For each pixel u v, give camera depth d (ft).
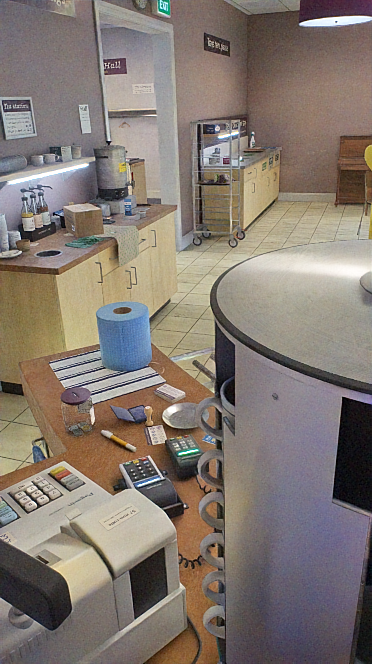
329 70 27.480
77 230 11.291
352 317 1.293
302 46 27.446
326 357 1.099
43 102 11.717
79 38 12.828
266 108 29.234
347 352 1.117
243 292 1.492
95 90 13.789
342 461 1.308
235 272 1.669
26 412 10.378
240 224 22.906
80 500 3.127
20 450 9.227
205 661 2.753
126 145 32.779
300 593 1.308
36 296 9.730
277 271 1.662
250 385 1.235
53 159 11.419
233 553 1.560
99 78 13.922
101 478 4.139
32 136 11.374
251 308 1.374
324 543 1.194
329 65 27.388
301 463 1.160
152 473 3.959
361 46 26.586
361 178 28.155
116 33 30.273
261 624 1.493
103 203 13.482
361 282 1.468
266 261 1.770
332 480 1.116
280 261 1.763
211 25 22.261
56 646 2.285
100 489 3.211
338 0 19.213
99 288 11.021
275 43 27.803
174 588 2.738
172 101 18.944
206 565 3.324
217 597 1.823
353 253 1.821
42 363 6.048
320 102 28.223
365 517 1.101
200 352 7.007
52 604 1.904
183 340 13.255
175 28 18.537
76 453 4.450
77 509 2.772
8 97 10.515
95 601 2.365
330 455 1.096
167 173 20.086
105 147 13.350
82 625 2.355
